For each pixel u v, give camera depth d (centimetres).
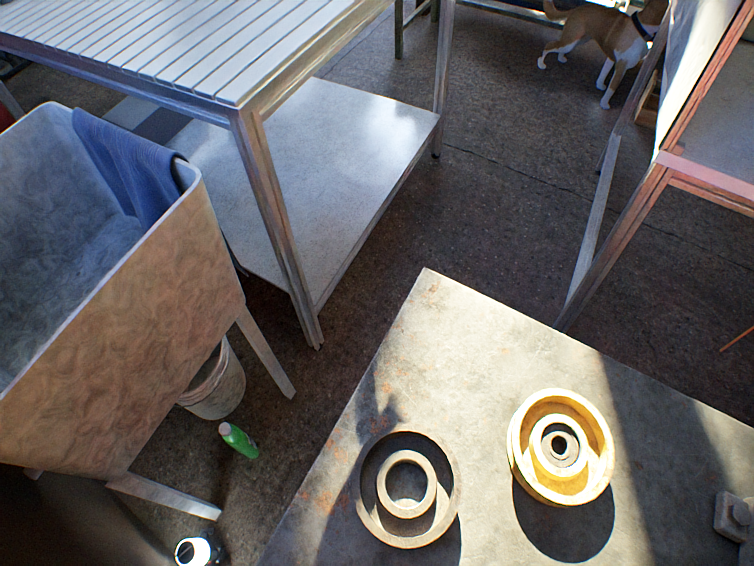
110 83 81.6
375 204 141.1
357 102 174.8
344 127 165.5
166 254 59.6
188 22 80.6
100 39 81.1
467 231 162.7
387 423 39.5
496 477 36.1
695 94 59.0
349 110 171.9
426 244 160.3
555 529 33.3
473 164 183.6
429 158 187.1
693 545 31.5
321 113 171.9
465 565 32.4
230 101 62.5
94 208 96.4
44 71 271.1
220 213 143.7
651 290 143.2
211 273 71.8
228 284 78.2
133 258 53.9
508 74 223.7
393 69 231.1
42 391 47.6
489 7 235.2
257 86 65.3
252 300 151.1
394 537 32.2
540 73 223.5
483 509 34.7
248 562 105.1
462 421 39.2
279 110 175.4
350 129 164.6
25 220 82.3
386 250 159.9
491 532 33.7
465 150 189.0
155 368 67.2
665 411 37.9
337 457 38.0
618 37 179.6
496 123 199.3
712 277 144.4
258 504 113.3
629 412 38.2
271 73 67.0
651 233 157.5
